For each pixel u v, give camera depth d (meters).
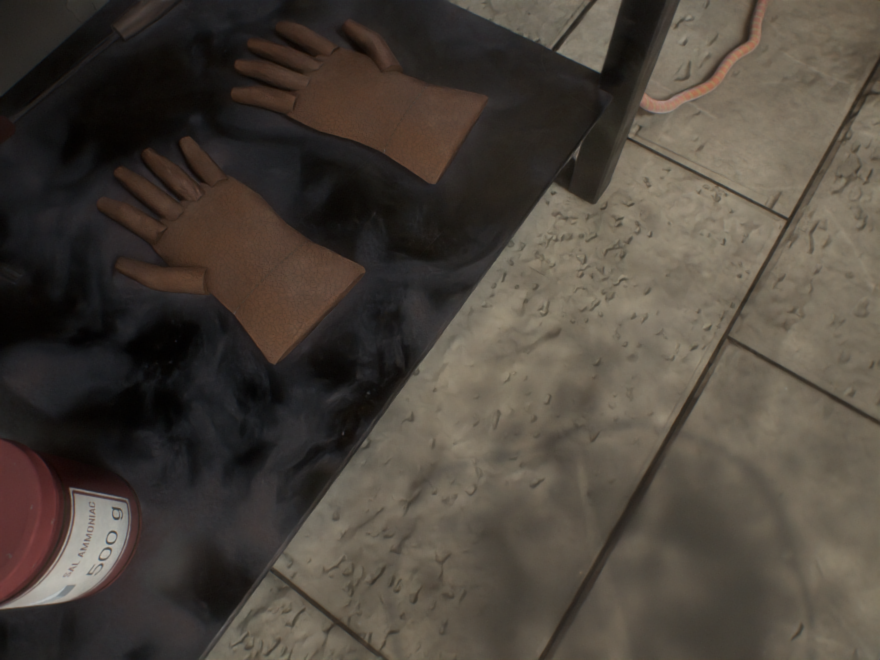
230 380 0.523
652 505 0.655
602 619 0.617
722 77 0.839
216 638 0.453
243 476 0.494
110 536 0.436
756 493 0.655
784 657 0.599
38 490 0.366
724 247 0.760
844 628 0.606
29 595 0.384
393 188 0.585
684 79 0.856
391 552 0.648
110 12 0.685
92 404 0.520
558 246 0.769
